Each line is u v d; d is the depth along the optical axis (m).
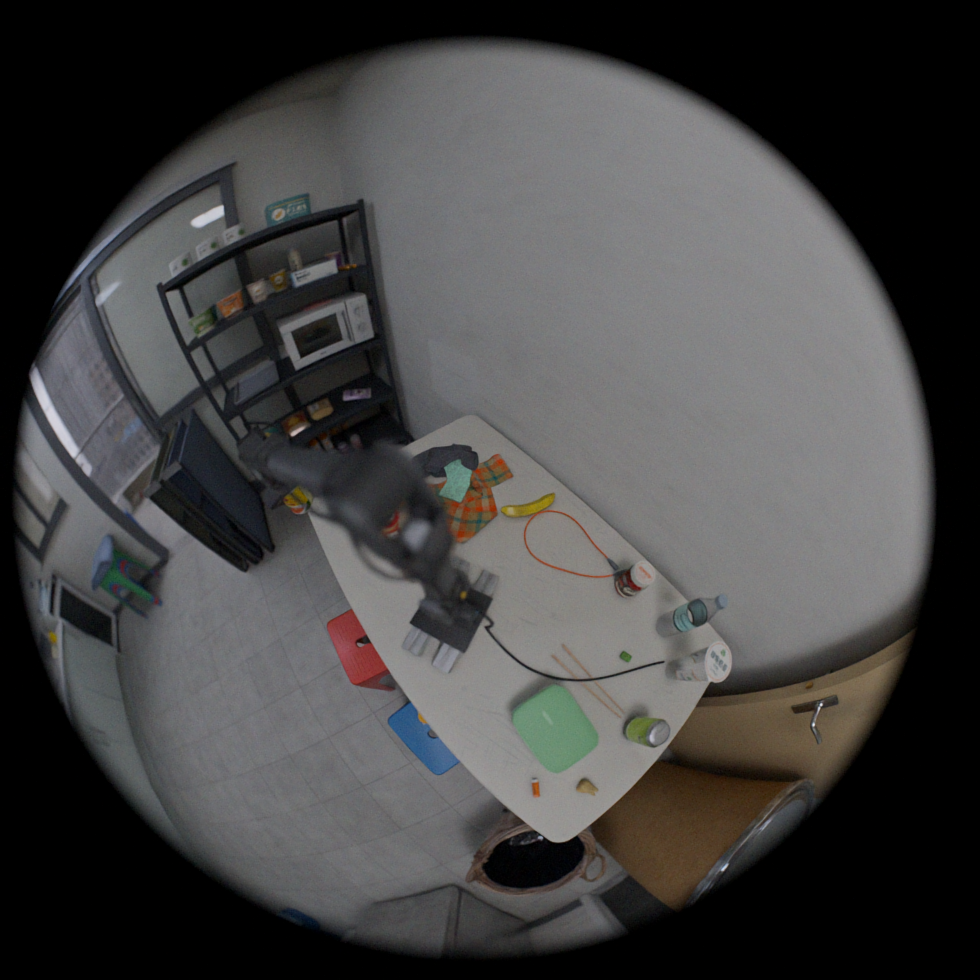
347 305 1.034
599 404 0.595
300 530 1.567
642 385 0.474
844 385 0.112
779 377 0.225
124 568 0.838
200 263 0.414
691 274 0.257
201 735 0.668
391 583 0.650
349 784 0.743
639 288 0.352
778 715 0.238
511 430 0.947
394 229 0.733
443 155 0.361
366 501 0.216
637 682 0.486
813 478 0.225
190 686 0.846
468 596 0.588
